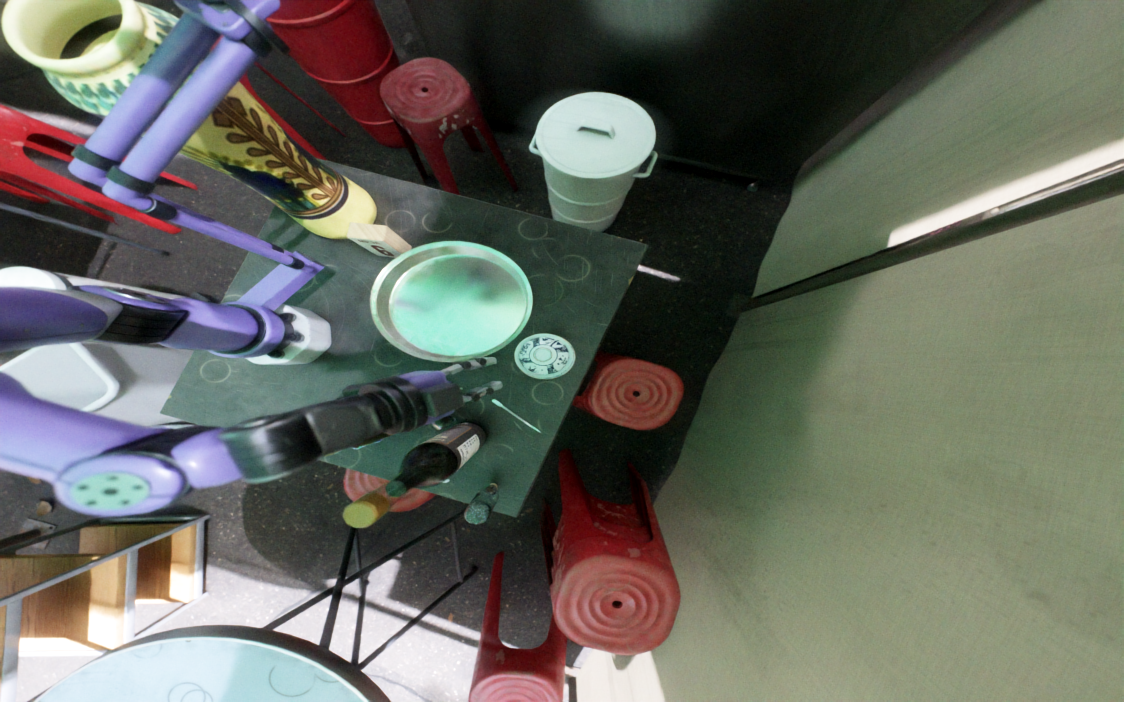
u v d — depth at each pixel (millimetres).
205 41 229
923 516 445
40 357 795
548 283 525
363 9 845
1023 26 610
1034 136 527
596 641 589
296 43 860
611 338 1260
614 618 590
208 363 524
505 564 1210
